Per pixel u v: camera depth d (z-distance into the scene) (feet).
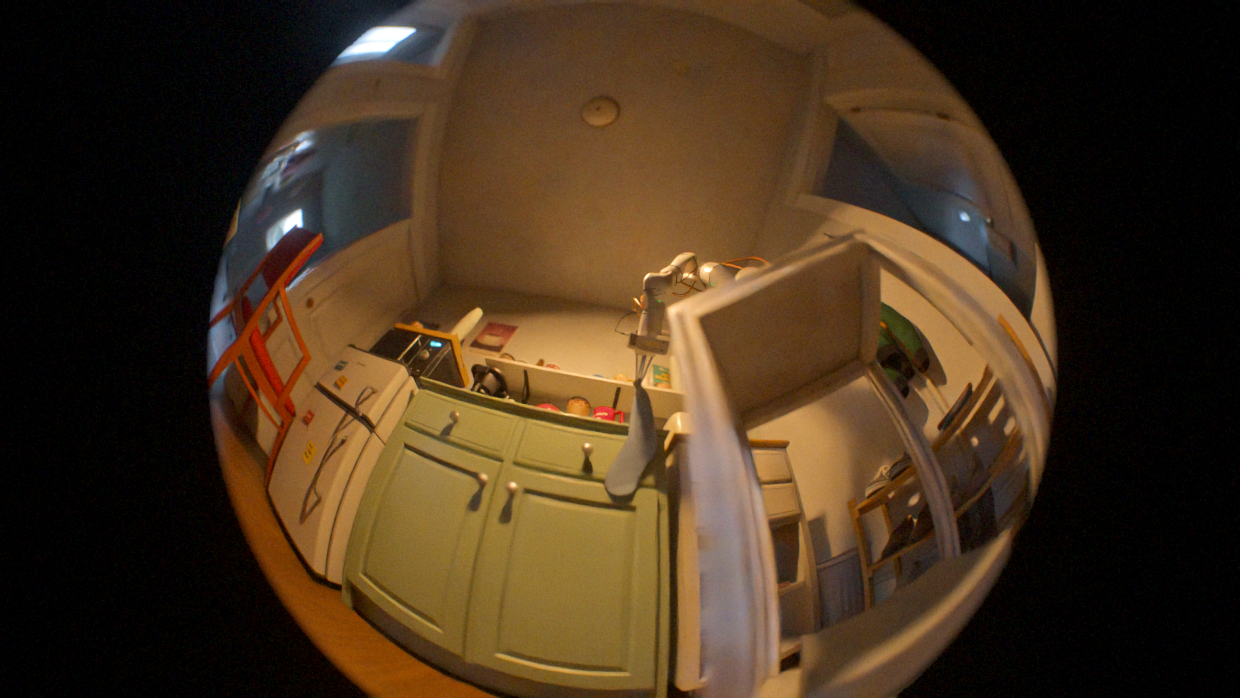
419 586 0.710
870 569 0.794
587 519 1.619
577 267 6.628
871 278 0.963
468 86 2.359
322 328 2.008
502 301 6.547
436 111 2.386
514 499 1.576
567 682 0.496
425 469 1.469
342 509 0.699
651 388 4.108
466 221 5.459
